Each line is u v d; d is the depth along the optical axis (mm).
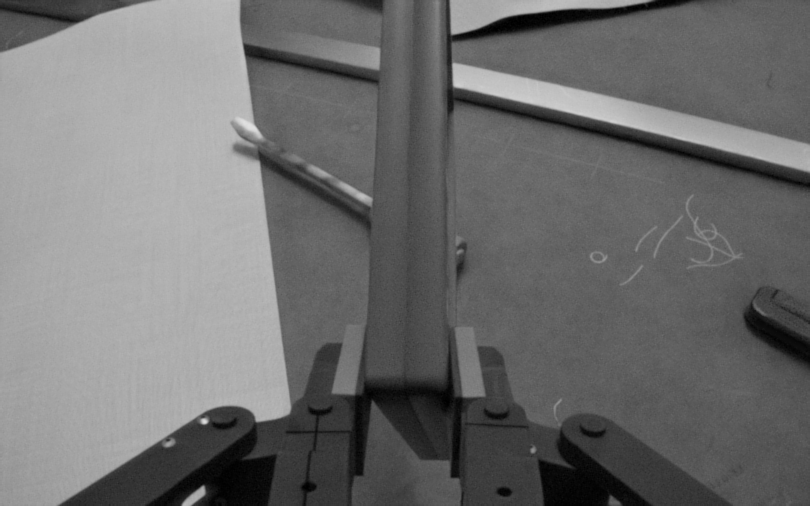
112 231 661
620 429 124
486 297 565
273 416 513
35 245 661
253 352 552
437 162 164
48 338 582
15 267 644
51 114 807
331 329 561
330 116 741
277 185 679
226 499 124
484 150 680
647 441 469
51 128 788
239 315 579
